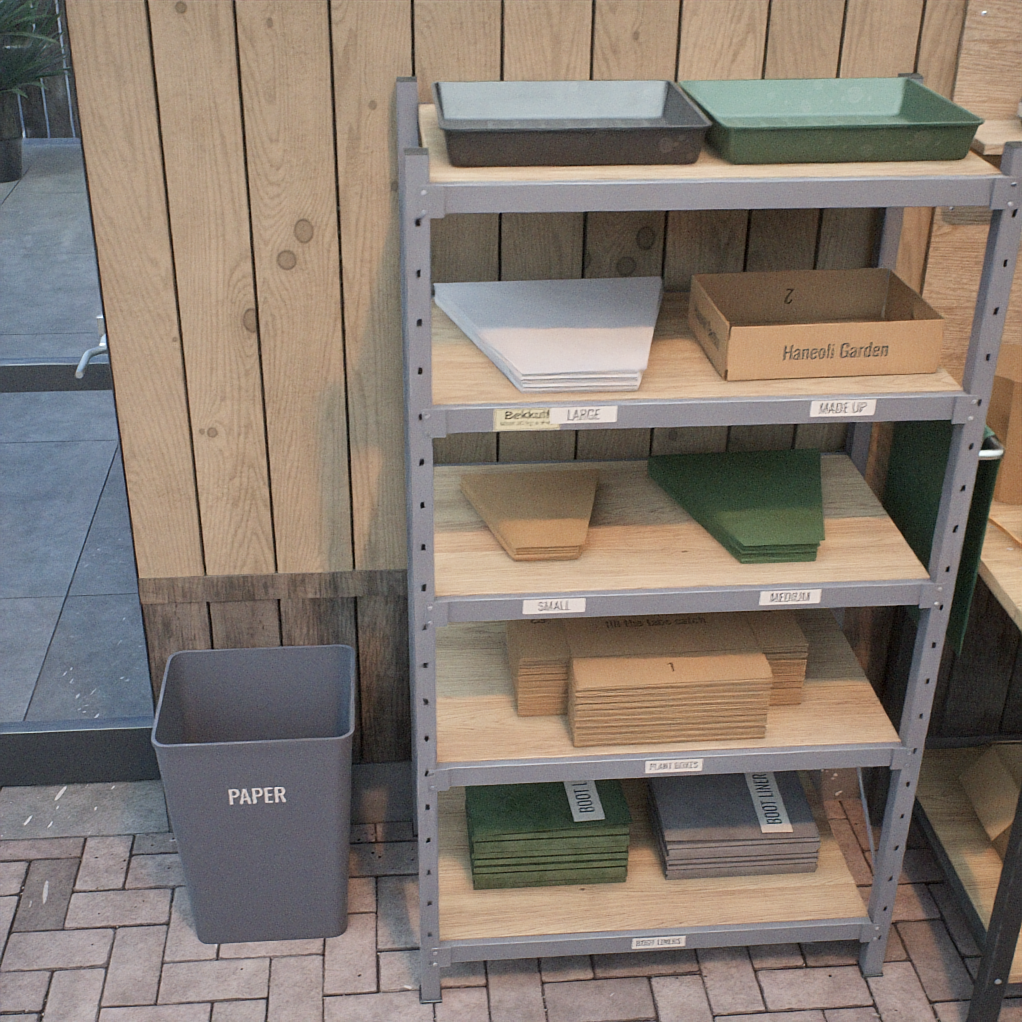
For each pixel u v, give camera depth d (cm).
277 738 292.2
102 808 318.7
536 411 214.5
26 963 278.4
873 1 240.8
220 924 280.6
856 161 208.5
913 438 260.5
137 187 245.0
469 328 236.8
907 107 231.5
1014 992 274.8
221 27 233.9
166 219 248.1
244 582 283.7
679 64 243.1
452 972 277.6
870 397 218.4
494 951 266.7
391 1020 267.2
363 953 281.8
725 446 278.8
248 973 276.8
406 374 259.7
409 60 238.9
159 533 277.1
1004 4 241.1
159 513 275.1
